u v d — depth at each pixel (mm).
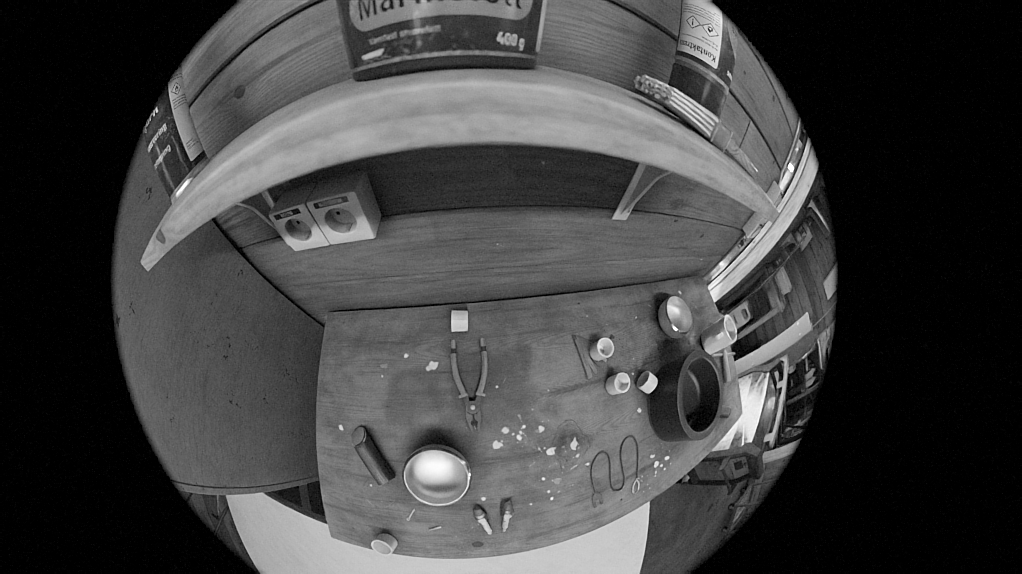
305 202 186
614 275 465
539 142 50
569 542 236
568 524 213
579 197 271
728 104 86
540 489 267
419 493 240
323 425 316
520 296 499
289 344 377
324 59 96
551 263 400
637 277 490
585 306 469
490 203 273
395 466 290
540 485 272
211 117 69
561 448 310
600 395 360
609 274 459
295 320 413
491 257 369
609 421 328
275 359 320
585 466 283
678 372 284
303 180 198
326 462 272
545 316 457
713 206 267
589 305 470
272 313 336
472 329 443
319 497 674
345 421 328
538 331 439
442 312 462
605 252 385
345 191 188
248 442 169
